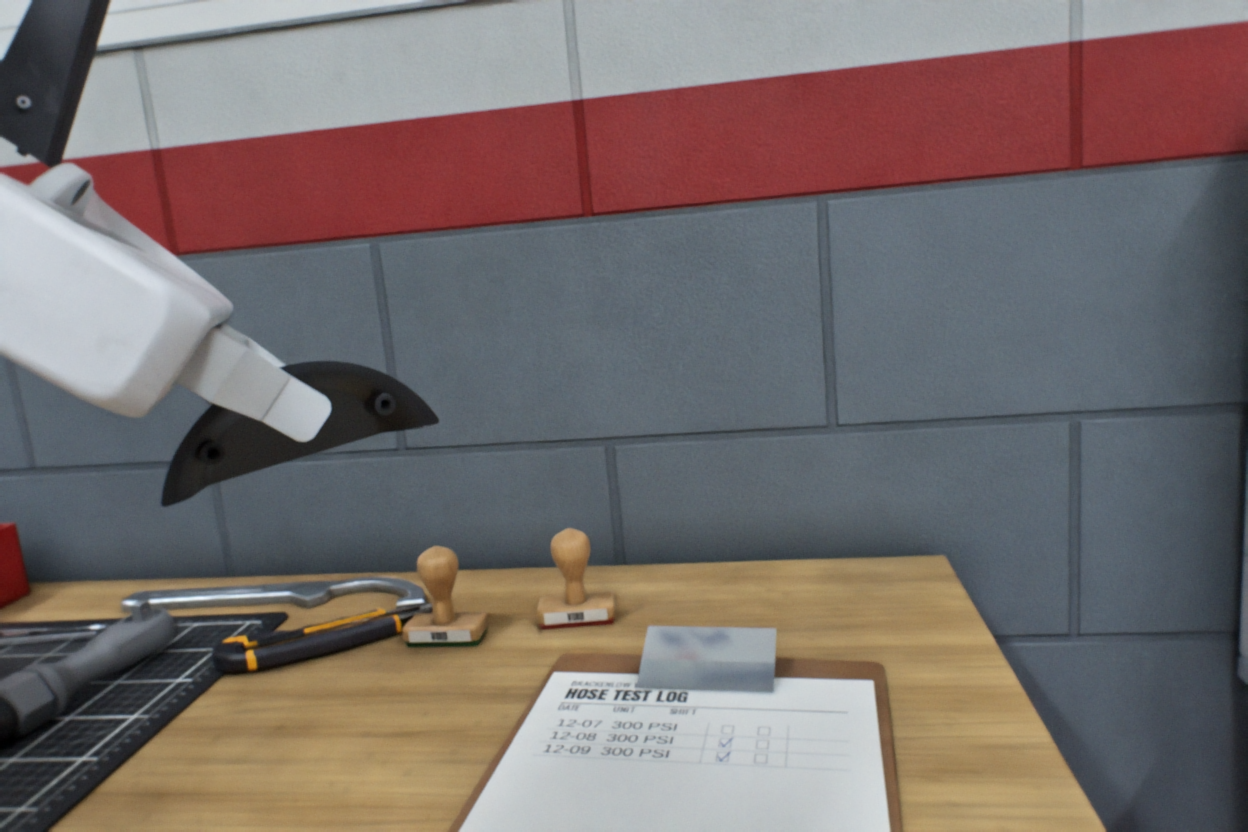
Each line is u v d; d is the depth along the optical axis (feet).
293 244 2.676
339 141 2.596
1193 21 2.217
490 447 2.706
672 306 2.543
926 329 2.451
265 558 2.893
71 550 2.997
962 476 2.512
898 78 2.342
